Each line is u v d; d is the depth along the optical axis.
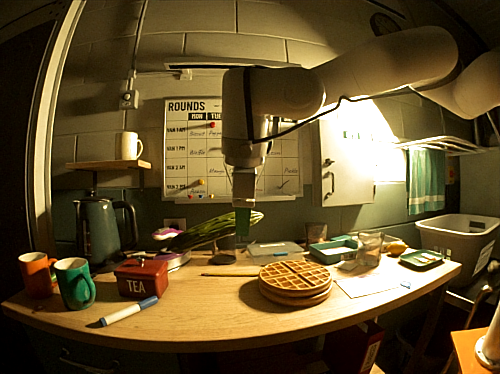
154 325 0.327
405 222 0.967
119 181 0.762
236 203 0.330
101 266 0.530
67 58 0.707
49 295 0.338
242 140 0.306
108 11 0.728
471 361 0.157
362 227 0.917
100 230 0.544
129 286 0.415
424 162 0.808
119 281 0.414
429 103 1.006
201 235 0.340
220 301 0.430
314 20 0.880
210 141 0.798
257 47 0.837
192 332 0.318
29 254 0.353
